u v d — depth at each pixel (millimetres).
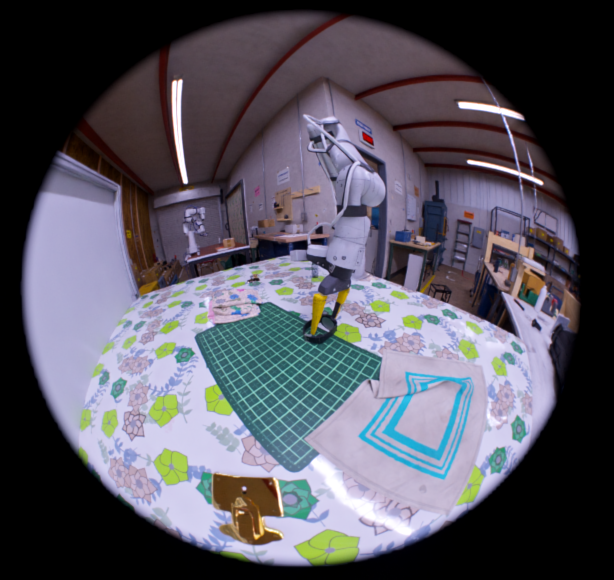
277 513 51
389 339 369
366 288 656
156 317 491
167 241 4498
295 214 2115
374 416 196
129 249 2279
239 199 1795
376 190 245
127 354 281
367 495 70
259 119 1711
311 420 205
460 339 301
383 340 369
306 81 829
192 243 1689
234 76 554
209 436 161
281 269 948
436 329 366
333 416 208
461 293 2090
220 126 1635
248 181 3201
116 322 404
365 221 268
